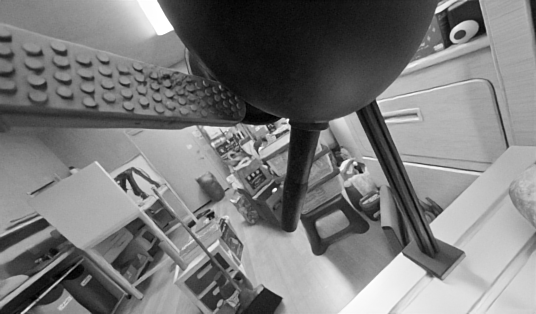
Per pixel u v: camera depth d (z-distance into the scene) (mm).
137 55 2491
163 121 62
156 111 58
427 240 271
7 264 1712
